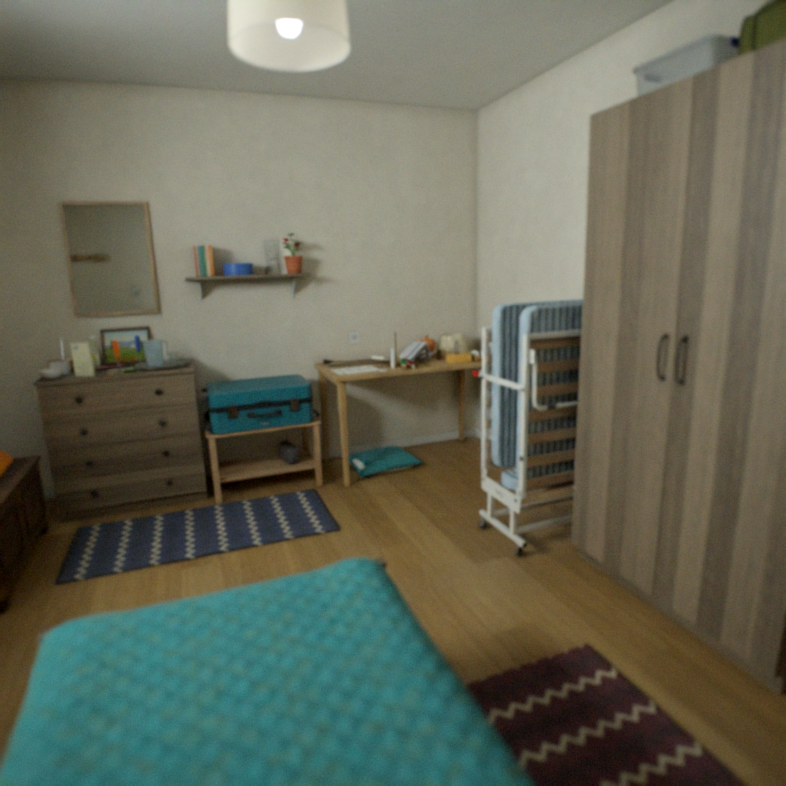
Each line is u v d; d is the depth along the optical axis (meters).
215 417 3.215
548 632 2.049
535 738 1.571
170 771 0.985
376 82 3.321
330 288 3.861
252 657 1.289
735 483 1.724
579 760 1.490
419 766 0.979
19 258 3.150
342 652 1.297
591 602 2.224
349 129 3.690
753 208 1.571
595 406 2.313
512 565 2.531
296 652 1.302
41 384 2.913
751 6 2.036
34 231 3.151
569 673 1.823
